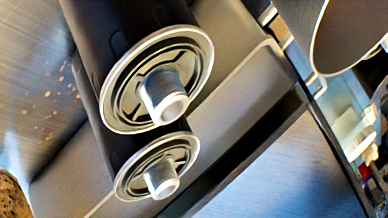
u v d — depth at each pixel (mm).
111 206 570
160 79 238
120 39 227
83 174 453
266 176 374
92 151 452
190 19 235
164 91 234
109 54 230
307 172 359
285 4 213
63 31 362
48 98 417
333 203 354
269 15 368
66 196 464
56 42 368
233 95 481
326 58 250
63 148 485
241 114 472
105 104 243
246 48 353
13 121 419
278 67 449
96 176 440
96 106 341
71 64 397
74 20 262
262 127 539
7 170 430
